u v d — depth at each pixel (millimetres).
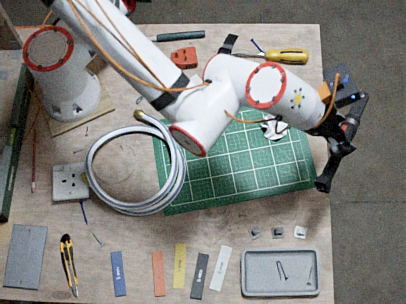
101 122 1418
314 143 1394
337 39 2453
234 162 1373
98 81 1428
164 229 1315
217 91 1007
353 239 2123
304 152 1382
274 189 1347
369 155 2249
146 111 1429
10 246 1291
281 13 2505
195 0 2535
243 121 997
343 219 2152
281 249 1278
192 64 1457
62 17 911
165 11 2514
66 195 1318
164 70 958
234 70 1017
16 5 2542
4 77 1468
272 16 2499
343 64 1025
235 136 1398
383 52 2429
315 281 1261
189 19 2496
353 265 2086
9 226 1316
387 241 2118
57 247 1298
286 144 1390
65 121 1403
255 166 1369
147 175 1365
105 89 1441
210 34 1513
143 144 1395
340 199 2182
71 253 1282
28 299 1252
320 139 1398
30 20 2507
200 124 986
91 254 1292
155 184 1356
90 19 904
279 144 1390
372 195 2187
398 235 2126
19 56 1495
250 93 977
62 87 1290
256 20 2491
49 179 1362
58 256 1290
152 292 1260
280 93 942
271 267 1278
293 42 1503
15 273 1267
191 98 979
